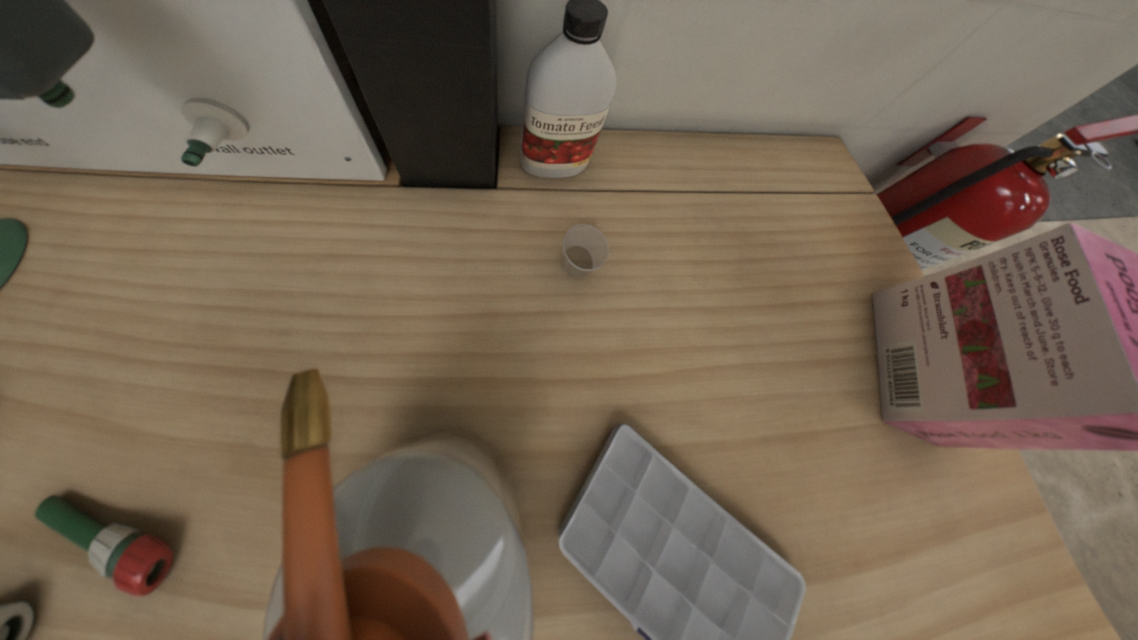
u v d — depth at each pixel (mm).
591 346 339
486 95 311
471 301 357
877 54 402
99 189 395
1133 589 722
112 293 329
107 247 356
